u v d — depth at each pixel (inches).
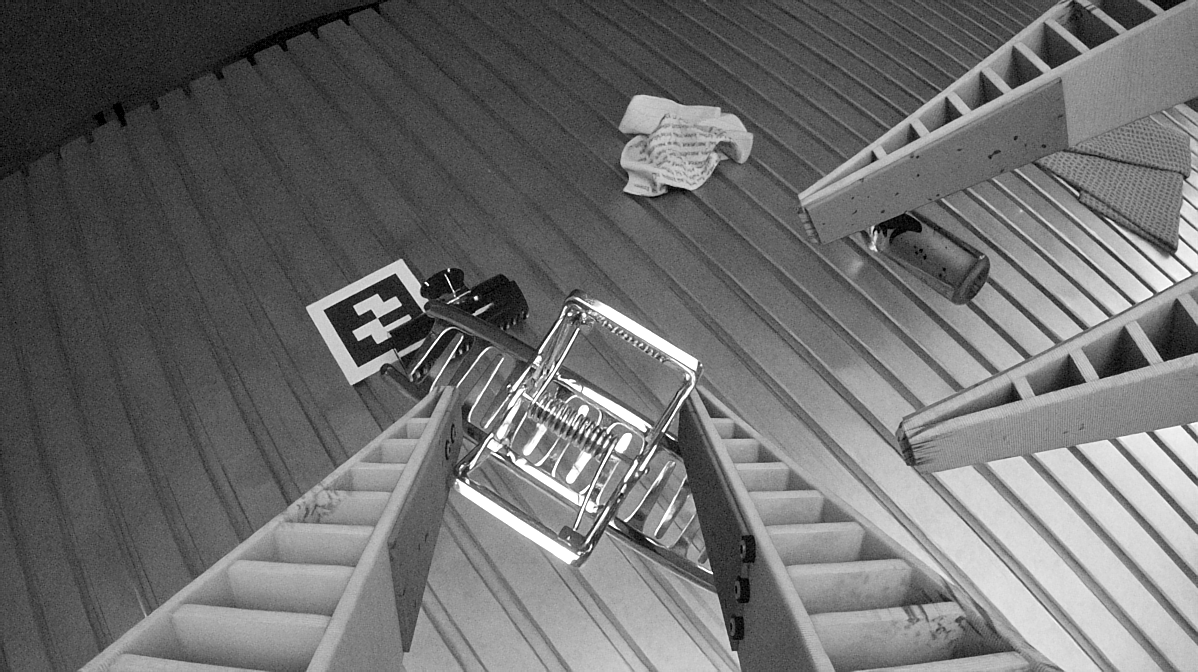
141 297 19.89
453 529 16.41
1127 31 4.88
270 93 24.67
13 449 16.37
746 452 4.99
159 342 19.01
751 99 24.92
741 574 3.85
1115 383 3.75
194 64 25.14
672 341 18.99
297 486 16.35
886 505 16.89
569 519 16.15
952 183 5.90
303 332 18.77
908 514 16.36
